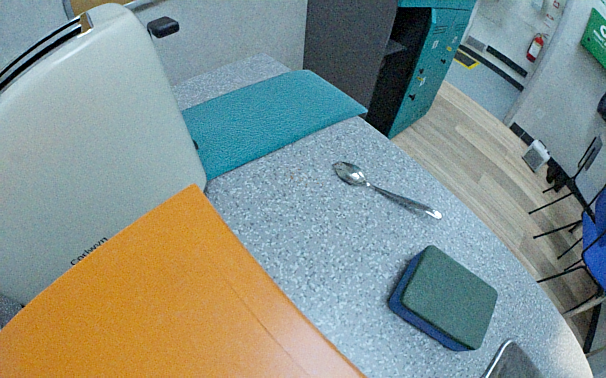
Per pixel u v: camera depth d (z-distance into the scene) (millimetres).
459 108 1985
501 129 1886
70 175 113
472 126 1843
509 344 163
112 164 135
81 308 71
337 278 214
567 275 1030
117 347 65
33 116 78
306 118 331
